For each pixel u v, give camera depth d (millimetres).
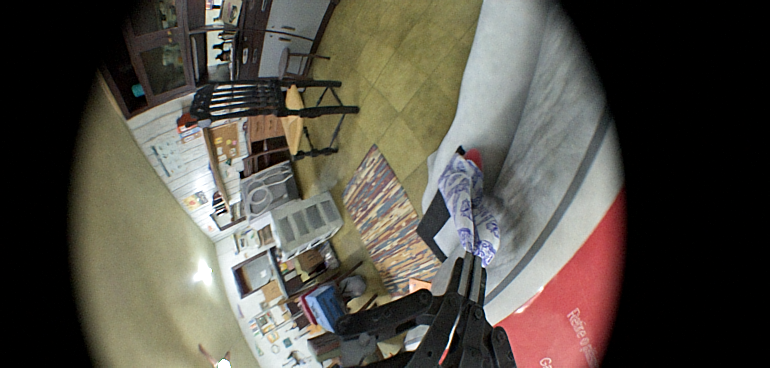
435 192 338
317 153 1077
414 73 510
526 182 55
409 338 190
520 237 54
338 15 595
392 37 470
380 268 1218
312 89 1239
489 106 123
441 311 53
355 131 1009
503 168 130
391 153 842
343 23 618
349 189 1257
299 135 832
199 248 1879
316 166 1591
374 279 1330
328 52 878
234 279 3056
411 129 679
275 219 1118
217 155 1443
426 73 460
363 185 1115
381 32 492
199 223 2015
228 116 394
